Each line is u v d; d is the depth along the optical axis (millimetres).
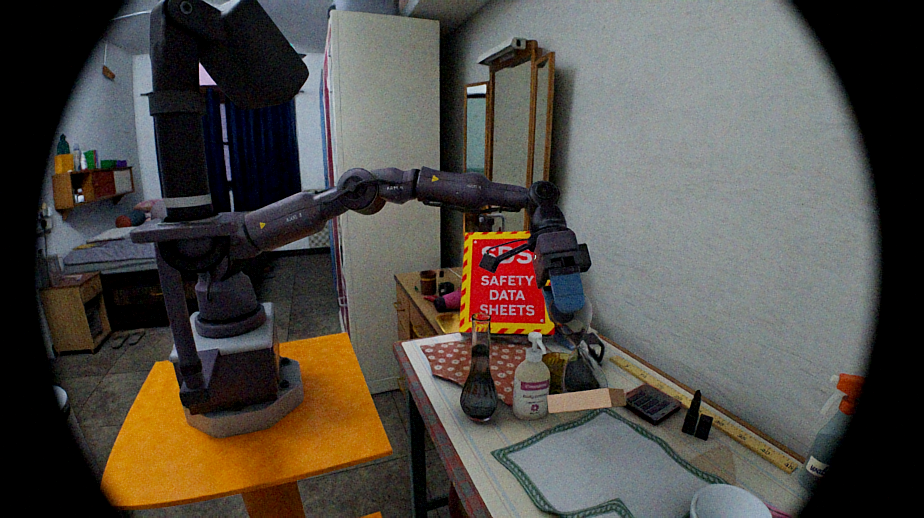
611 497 530
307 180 4923
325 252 5241
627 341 1021
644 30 850
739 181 689
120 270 2571
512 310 1012
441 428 695
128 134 3792
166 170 207
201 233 209
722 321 751
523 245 564
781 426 631
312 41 4072
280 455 596
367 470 1558
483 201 584
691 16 726
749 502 452
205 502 1320
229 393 625
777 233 629
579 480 566
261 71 230
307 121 4736
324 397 760
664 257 883
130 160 3852
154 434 612
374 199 594
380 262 1904
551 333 972
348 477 1515
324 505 1370
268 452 601
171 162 206
